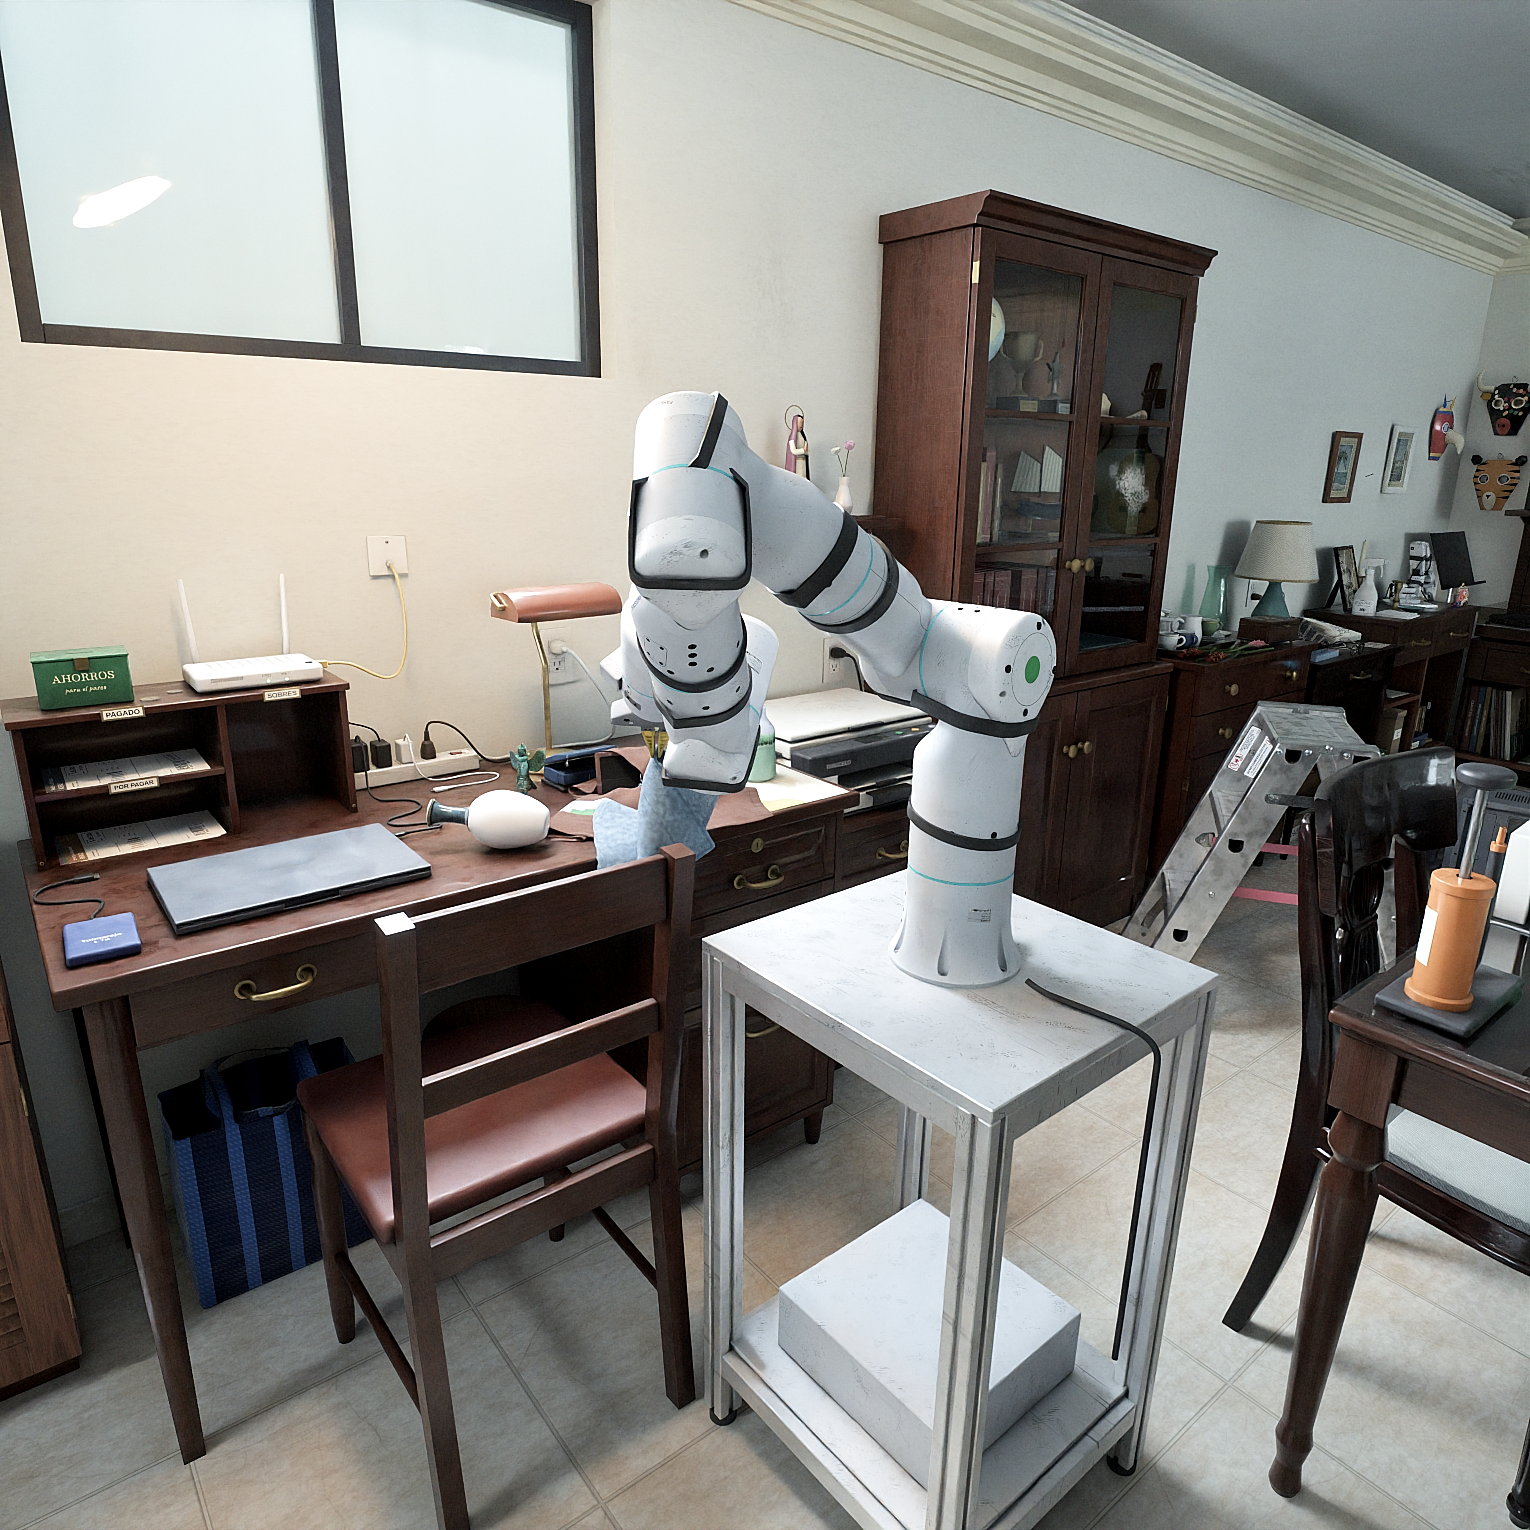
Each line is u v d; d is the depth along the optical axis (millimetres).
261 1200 1659
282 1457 1415
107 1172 1806
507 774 1965
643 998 1779
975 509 2368
